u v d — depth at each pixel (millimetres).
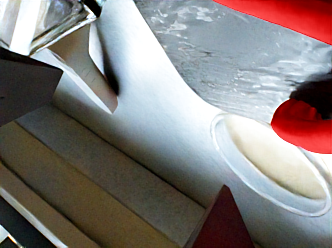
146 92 519
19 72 119
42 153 833
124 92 563
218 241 86
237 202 563
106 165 734
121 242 704
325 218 441
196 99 450
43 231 805
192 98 454
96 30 495
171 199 677
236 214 105
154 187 694
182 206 667
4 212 944
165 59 437
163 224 657
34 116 824
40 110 830
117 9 433
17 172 820
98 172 729
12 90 121
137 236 705
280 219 512
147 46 443
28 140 857
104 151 750
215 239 86
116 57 508
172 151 592
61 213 754
